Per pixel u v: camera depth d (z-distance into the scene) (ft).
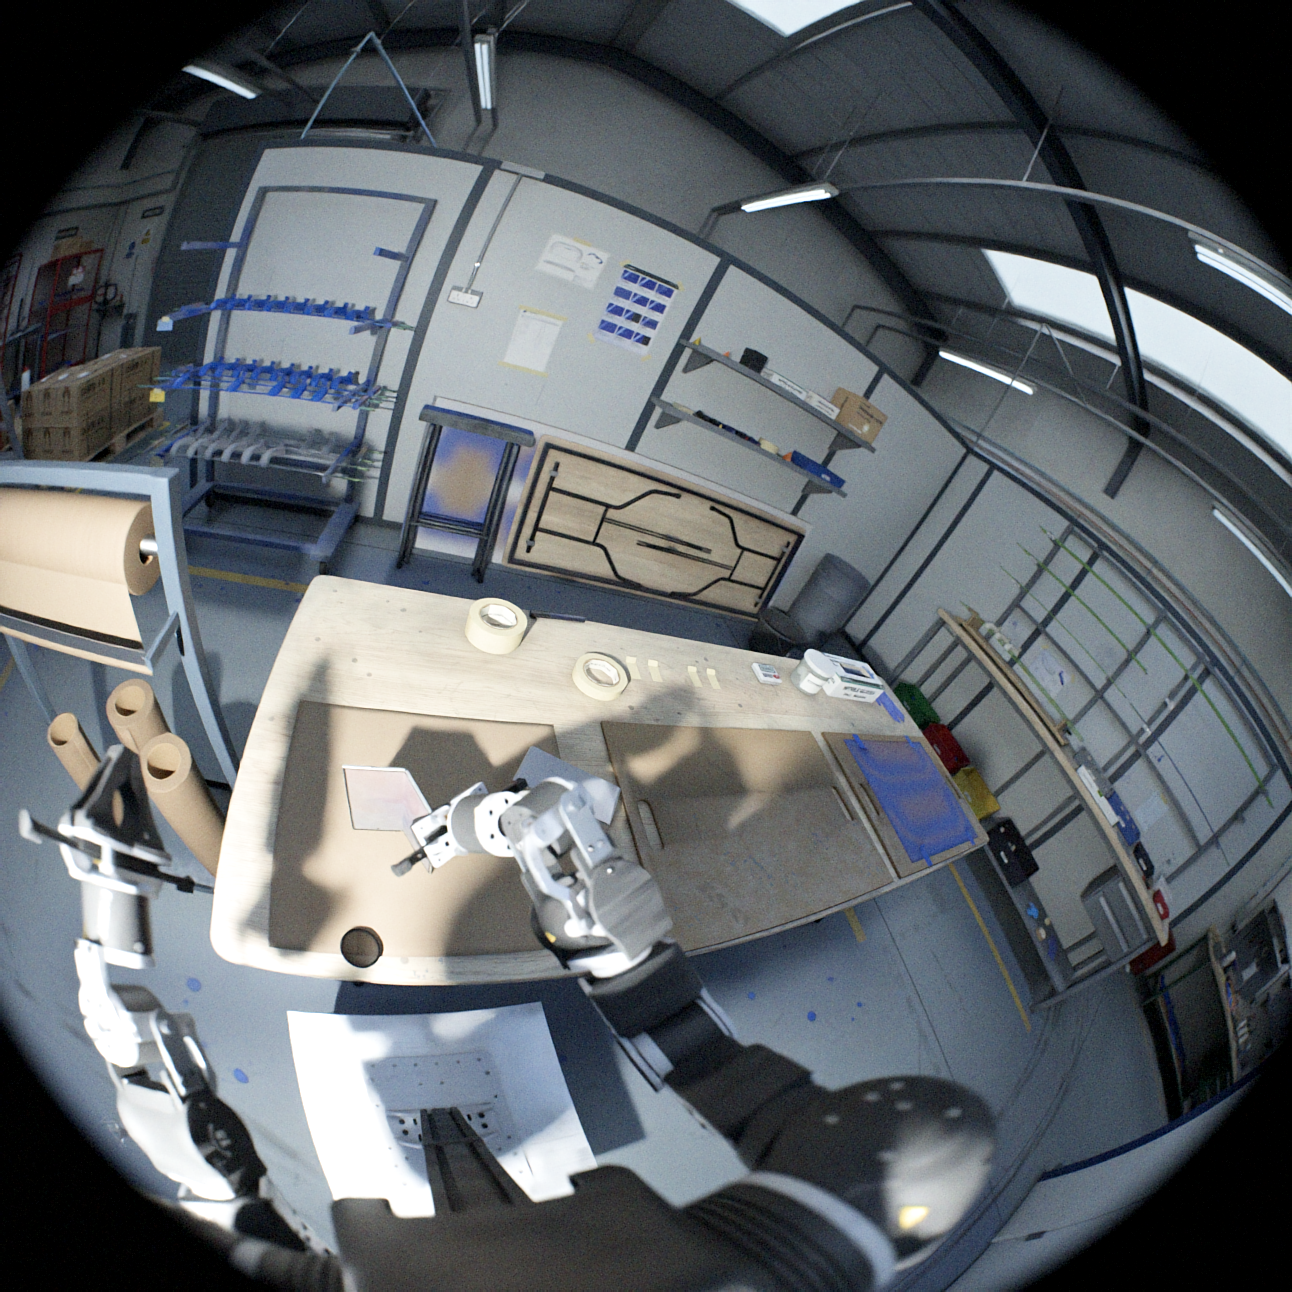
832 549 10.581
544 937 1.040
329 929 1.282
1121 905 3.873
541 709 2.703
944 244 10.724
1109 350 8.078
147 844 0.539
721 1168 2.246
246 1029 1.727
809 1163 0.295
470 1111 1.290
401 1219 0.170
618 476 7.774
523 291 5.384
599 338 6.208
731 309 6.273
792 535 9.675
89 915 0.289
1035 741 7.400
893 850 2.974
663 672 3.507
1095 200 1.927
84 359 5.467
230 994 1.862
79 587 0.829
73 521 0.723
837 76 4.775
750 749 3.202
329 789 1.718
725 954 4.275
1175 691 4.577
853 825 3.019
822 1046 3.609
